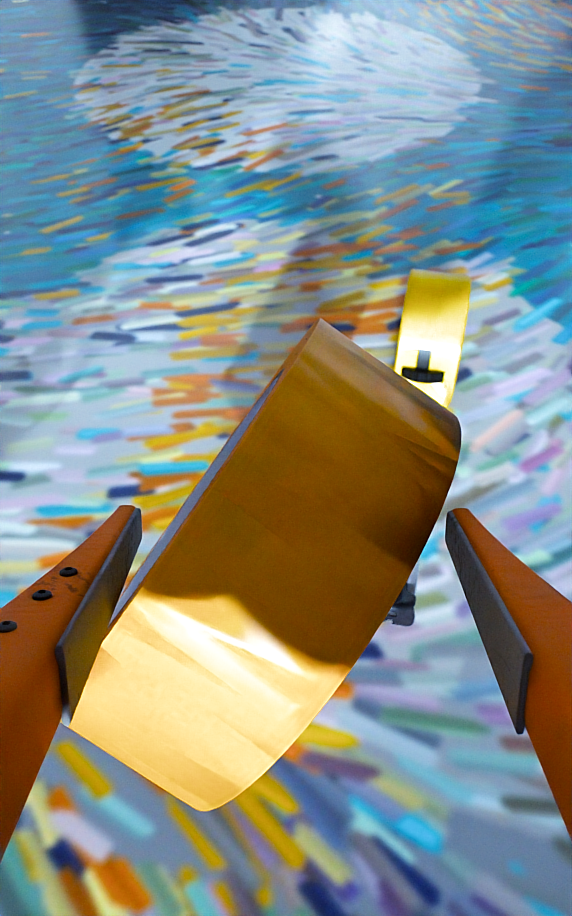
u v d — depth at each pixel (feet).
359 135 1.912
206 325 1.404
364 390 0.519
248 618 0.452
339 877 0.786
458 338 1.115
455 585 1.021
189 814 0.829
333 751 0.873
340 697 0.917
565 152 1.839
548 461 1.169
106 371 1.321
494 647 0.403
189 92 2.098
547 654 0.349
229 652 0.455
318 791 0.844
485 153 1.840
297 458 0.467
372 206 1.681
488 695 0.916
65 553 1.064
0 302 1.459
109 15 2.515
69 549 1.068
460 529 0.497
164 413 1.249
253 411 0.706
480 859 0.796
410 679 0.932
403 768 0.860
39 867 0.796
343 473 0.474
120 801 0.839
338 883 0.782
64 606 0.393
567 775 0.304
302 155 1.844
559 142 1.874
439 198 1.700
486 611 0.420
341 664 0.456
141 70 2.204
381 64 2.214
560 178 1.754
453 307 1.120
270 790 0.845
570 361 1.324
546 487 1.134
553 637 0.360
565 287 1.470
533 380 1.293
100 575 0.431
